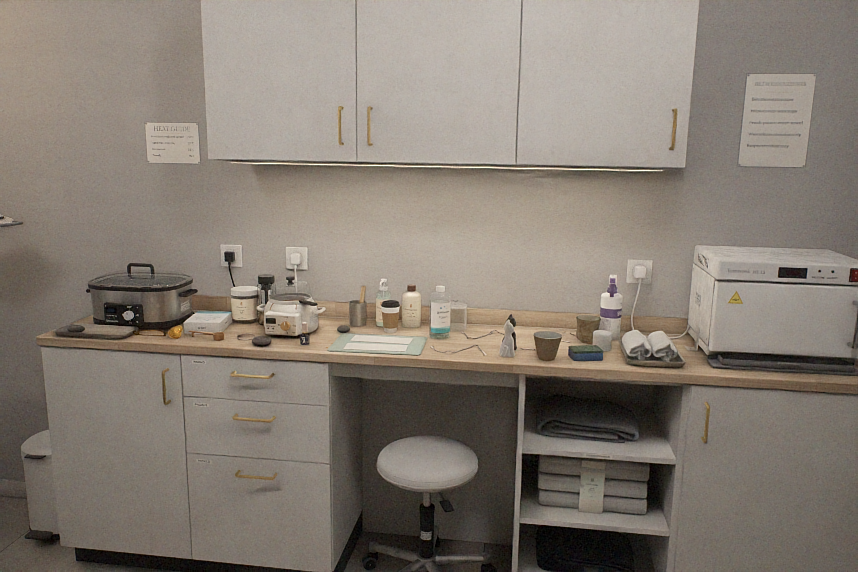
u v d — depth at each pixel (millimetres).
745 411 2049
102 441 2389
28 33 2629
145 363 2307
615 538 2470
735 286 2087
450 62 2114
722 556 2146
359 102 2178
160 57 2573
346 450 2486
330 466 2289
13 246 2812
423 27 2106
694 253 2383
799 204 2350
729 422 2062
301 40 2167
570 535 2466
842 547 2086
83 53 2613
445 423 2666
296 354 2213
